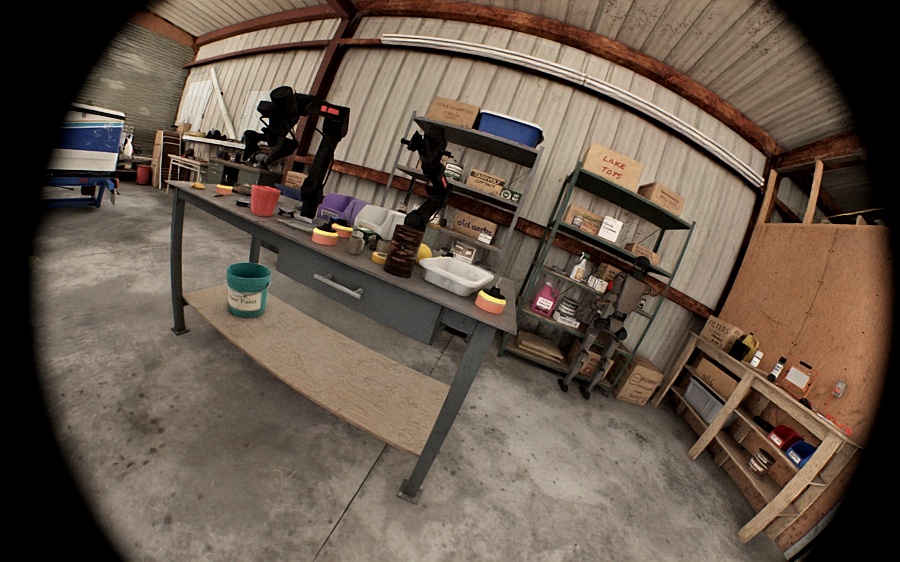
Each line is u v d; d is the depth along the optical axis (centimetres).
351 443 97.2
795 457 71.1
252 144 49.7
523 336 241.9
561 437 147.0
